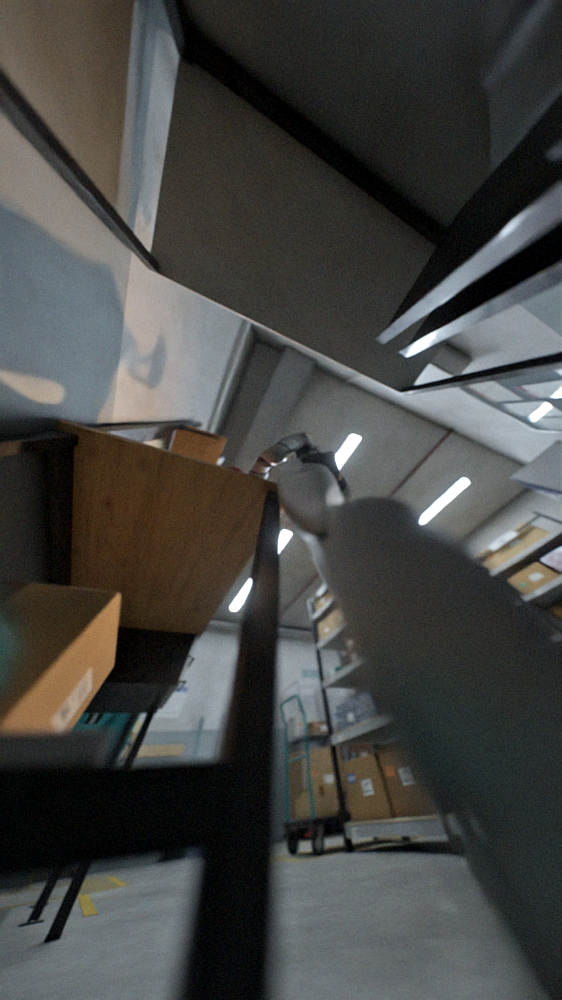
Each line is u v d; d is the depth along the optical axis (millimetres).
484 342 926
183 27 387
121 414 822
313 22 347
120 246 535
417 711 74
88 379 624
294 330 672
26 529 666
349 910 624
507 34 143
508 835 69
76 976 485
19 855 108
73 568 877
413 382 782
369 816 1462
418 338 553
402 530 163
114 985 438
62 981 474
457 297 466
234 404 2376
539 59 309
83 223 447
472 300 409
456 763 63
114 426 774
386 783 1466
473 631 90
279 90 433
